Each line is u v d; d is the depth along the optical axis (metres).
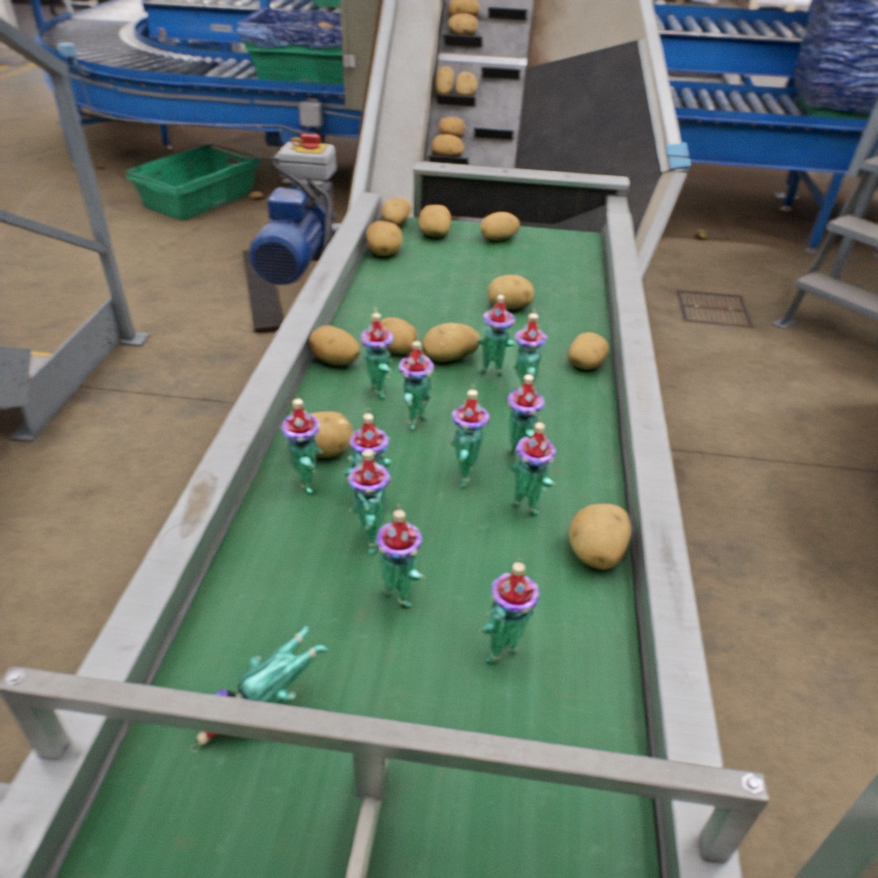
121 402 2.693
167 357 2.930
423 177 2.056
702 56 4.136
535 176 2.009
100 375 2.822
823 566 2.172
